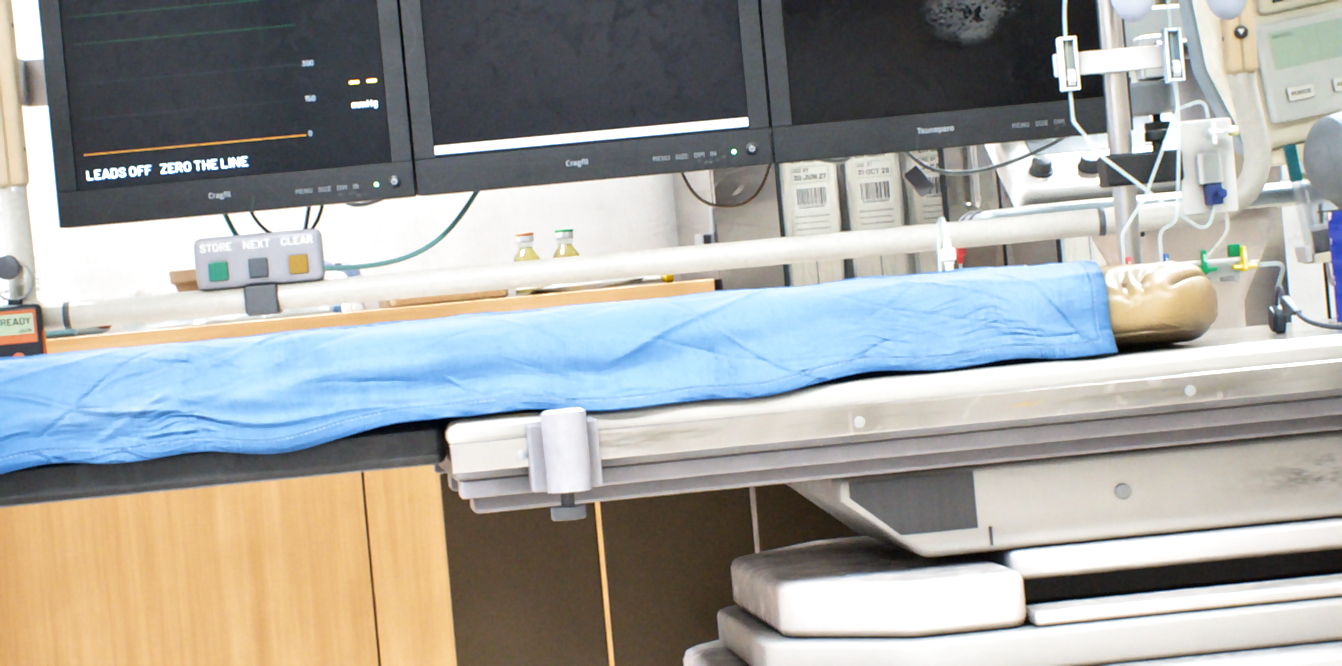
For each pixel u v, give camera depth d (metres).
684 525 3.308
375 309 5.566
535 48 3.792
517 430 2.680
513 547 3.287
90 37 3.802
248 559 5.039
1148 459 2.833
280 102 3.798
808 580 2.807
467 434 2.675
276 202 3.797
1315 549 2.846
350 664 5.058
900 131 3.781
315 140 3.798
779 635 2.836
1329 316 4.483
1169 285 2.791
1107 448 2.788
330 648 5.055
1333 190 3.554
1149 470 2.833
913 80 3.783
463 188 3.792
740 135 3.785
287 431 2.665
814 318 2.728
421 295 3.697
